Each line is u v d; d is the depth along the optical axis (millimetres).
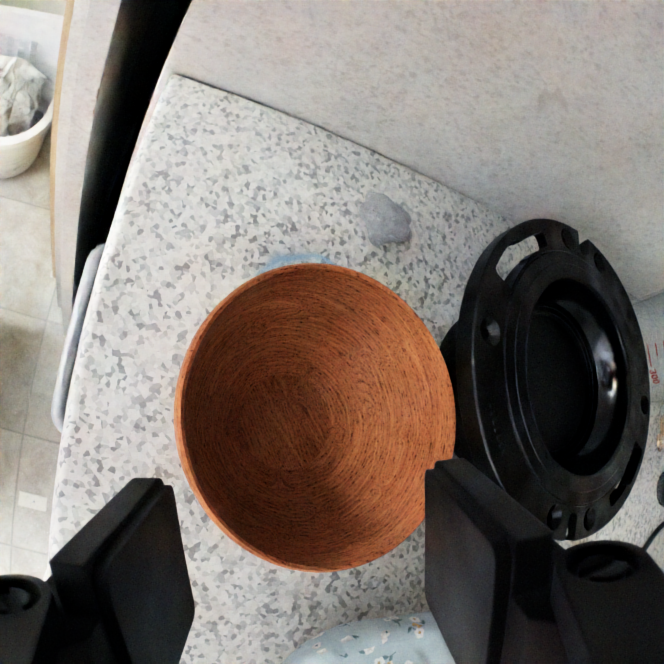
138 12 267
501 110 248
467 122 263
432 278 300
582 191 303
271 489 211
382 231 272
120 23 224
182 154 237
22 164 930
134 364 207
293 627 212
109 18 206
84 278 314
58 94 423
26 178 990
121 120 530
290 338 227
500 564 53
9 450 867
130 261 215
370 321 227
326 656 167
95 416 193
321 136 282
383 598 239
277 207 258
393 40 213
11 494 847
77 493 182
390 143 294
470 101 246
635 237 342
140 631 56
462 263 315
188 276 227
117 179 1038
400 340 227
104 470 190
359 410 238
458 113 257
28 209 983
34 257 975
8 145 749
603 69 199
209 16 206
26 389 915
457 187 328
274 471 218
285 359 229
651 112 215
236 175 250
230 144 252
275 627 208
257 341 217
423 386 227
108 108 351
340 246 272
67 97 346
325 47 223
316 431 233
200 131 245
